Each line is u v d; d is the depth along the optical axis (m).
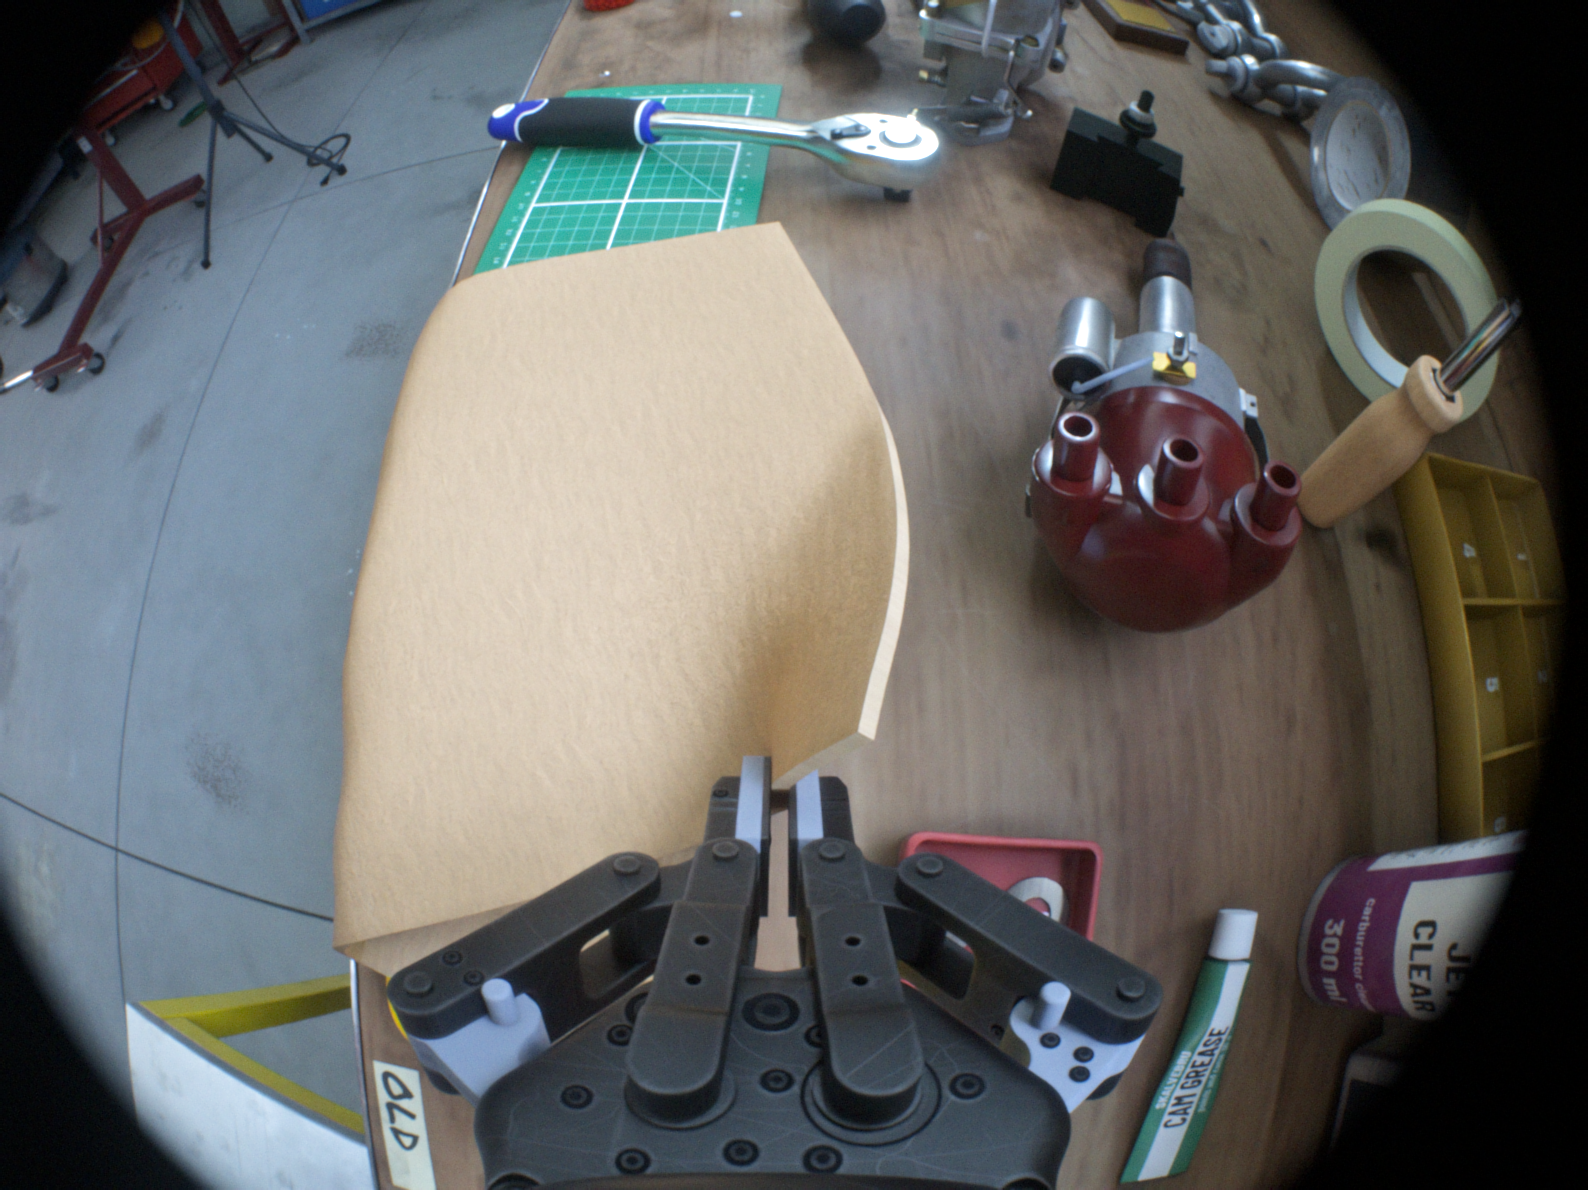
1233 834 0.218
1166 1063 0.190
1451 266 0.181
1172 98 0.367
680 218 0.323
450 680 0.188
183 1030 0.343
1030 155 0.338
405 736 0.180
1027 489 0.230
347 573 1.250
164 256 1.727
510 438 0.212
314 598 1.238
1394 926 0.145
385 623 0.190
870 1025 0.086
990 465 0.273
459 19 2.052
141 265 1.739
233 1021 0.428
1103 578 0.206
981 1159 0.068
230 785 1.118
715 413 0.219
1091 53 0.385
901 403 0.284
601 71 0.387
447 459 0.207
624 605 0.204
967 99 0.309
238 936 1.014
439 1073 0.096
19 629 1.276
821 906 0.115
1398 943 0.139
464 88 1.815
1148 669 0.242
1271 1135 0.167
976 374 0.287
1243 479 0.191
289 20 2.160
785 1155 0.072
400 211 1.604
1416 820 0.206
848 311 0.301
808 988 0.103
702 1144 0.074
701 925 0.111
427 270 1.507
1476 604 0.208
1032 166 0.334
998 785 0.233
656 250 0.255
